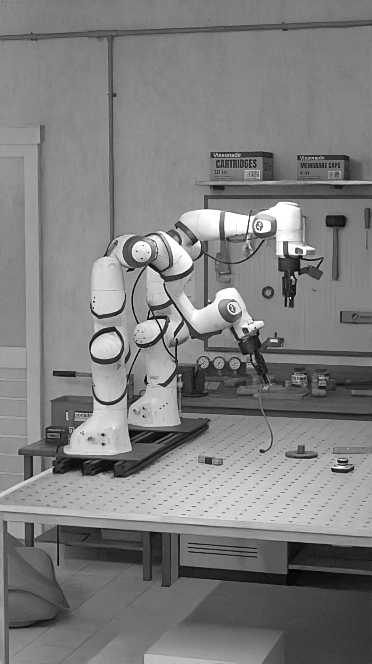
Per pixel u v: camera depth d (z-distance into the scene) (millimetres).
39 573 5564
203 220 4668
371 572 5910
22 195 6925
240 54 6517
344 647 4649
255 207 6541
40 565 5602
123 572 6438
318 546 6126
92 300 4315
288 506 3762
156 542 6878
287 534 3569
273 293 6509
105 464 4292
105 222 6803
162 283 4815
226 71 6545
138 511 3701
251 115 6528
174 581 5512
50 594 5490
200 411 6074
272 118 6498
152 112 6676
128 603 5935
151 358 4833
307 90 6435
